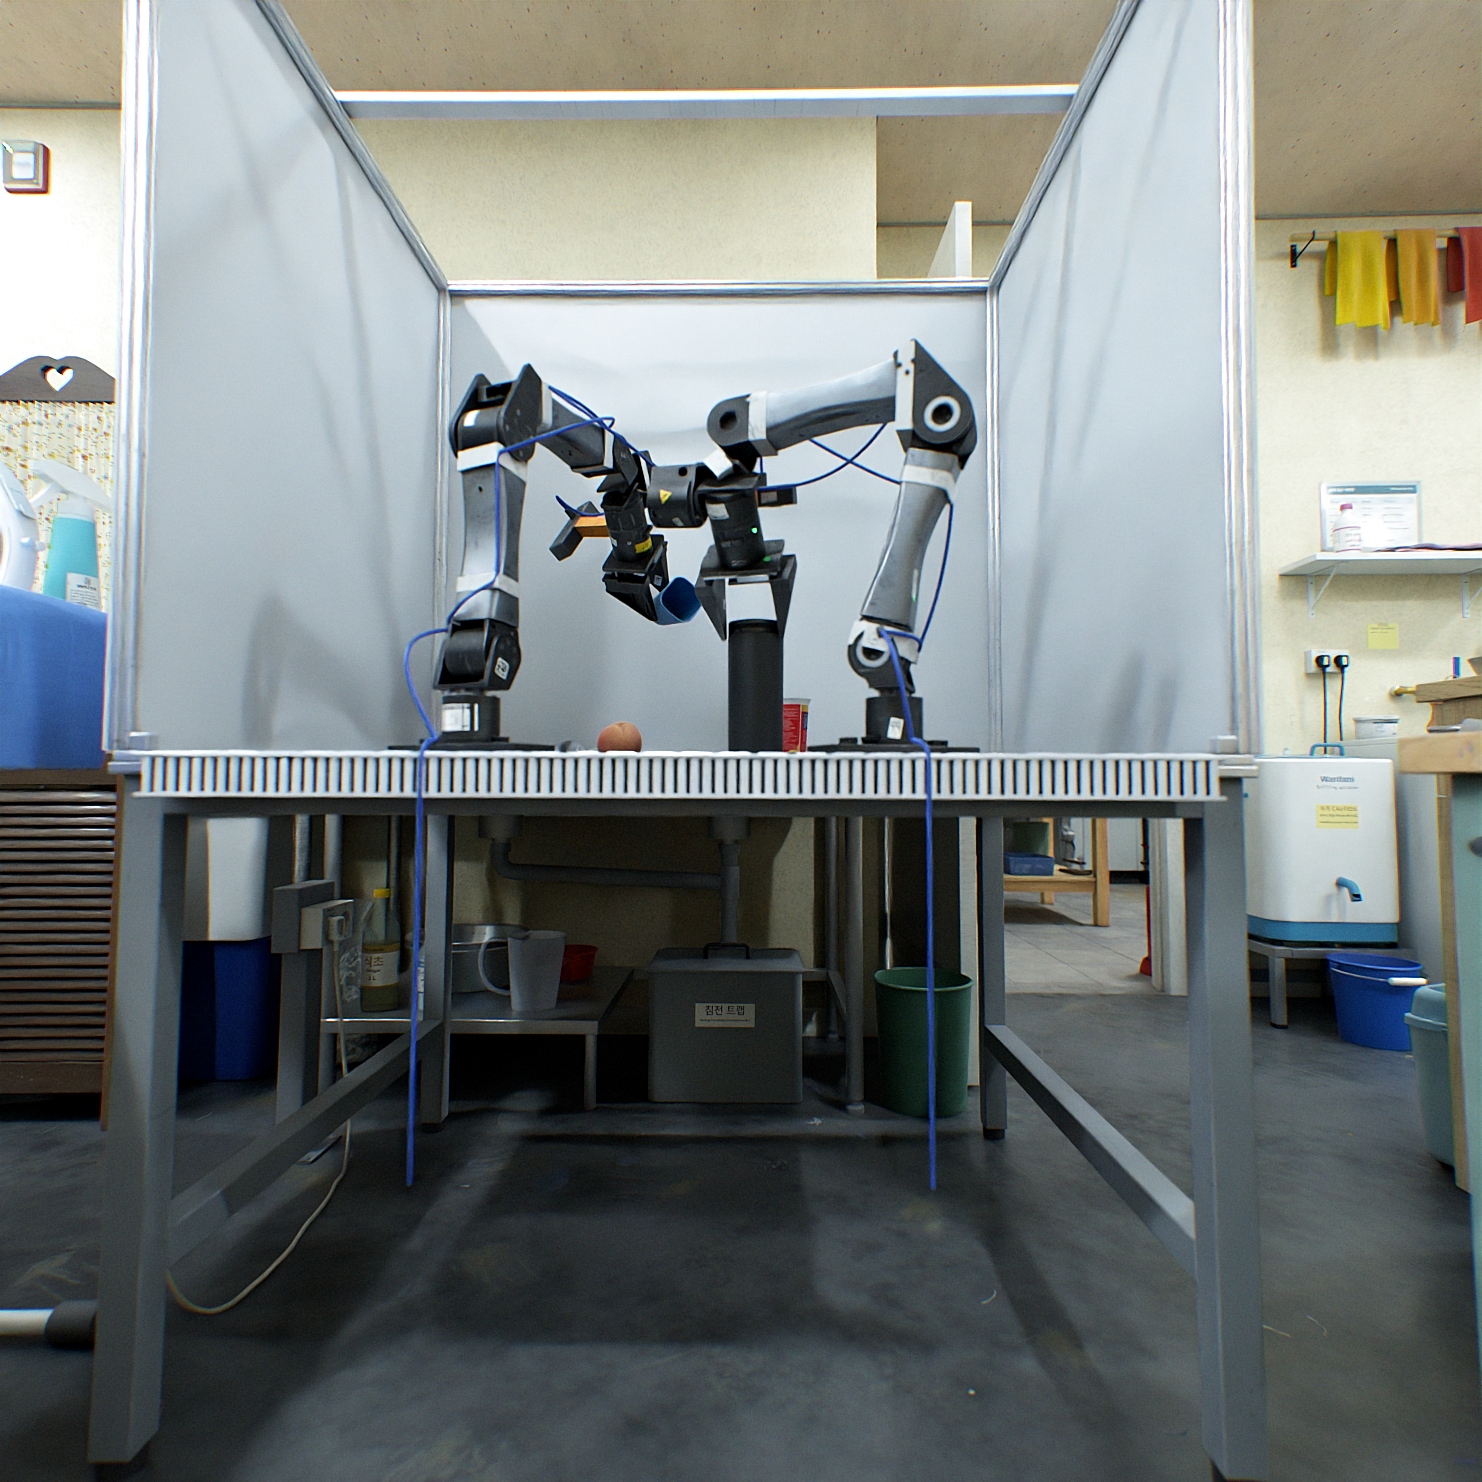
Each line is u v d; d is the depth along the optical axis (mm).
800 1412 961
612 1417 953
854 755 854
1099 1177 1537
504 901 2423
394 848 2367
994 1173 1548
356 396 1455
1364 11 2240
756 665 1125
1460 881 758
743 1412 961
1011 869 4401
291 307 1254
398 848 2374
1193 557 1008
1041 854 4855
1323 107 2544
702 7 2213
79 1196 1466
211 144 1075
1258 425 2983
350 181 1439
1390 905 2518
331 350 1370
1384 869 2522
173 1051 925
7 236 2549
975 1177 1531
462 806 899
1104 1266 1255
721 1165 1572
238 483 1123
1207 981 878
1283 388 2988
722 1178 1520
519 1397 984
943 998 1800
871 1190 1479
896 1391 995
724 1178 1521
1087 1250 1297
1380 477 2966
